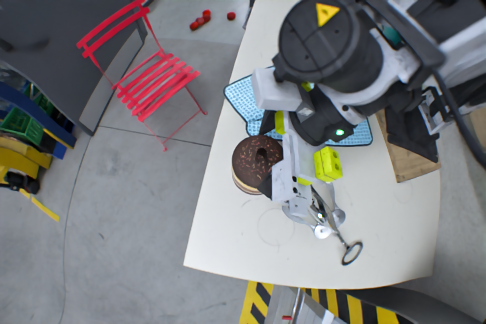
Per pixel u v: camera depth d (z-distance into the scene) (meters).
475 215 0.263
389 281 0.319
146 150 1.371
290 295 0.945
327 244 0.348
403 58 0.097
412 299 0.283
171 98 1.495
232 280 1.142
